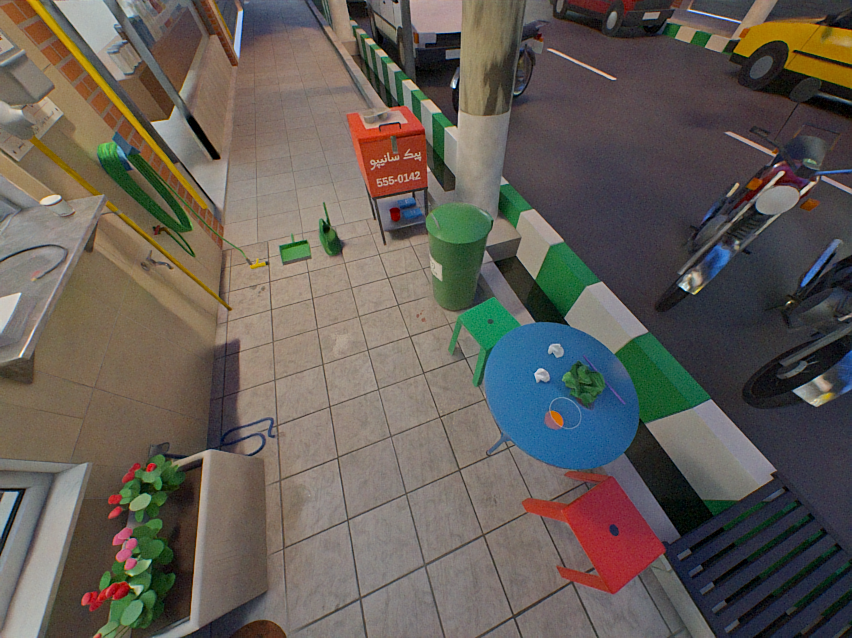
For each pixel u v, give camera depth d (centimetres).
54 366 94.1
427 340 186.6
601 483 103.8
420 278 217.9
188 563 95.2
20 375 82.7
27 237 95.9
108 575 80.3
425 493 137.6
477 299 206.7
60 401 92.6
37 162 109.5
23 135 98.3
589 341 103.7
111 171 140.4
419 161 190.4
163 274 157.4
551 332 105.7
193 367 157.4
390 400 163.4
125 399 114.1
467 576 120.8
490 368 97.0
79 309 107.6
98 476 96.5
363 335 188.3
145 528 87.3
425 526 130.3
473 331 140.1
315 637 110.2
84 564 85.6
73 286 108.2
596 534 94.9
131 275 136.1
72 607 80.1
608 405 90.2
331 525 130.2
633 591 118.5
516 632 111.5
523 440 84.0
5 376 81.2
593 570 122.4
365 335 188.1
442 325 193.6
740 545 116.5
